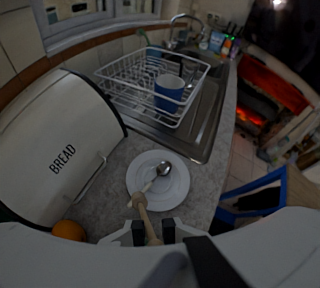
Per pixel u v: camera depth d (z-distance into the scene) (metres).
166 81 0.333
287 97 0.842
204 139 0.350
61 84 0.200
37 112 0.163
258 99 1.246
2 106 0.159
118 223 0.224
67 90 0.199
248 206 0.837
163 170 0.285
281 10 0.309
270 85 0.893
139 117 0.380
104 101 0.243
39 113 0.164
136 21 0.495
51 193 0.171
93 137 0.234
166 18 0.698
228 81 0.591
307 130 0.884
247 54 0.828
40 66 0.217
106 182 0.266
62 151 0.186
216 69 0.841
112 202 0.245
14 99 0.188
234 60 0.893
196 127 0.381
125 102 0.410
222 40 0.812
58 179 0.182
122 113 0.374
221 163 0.318
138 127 0.347
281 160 1.490
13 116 0.142
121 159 0.299
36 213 0.143
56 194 0.180
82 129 0.213
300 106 0.775
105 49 0.400
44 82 0.199
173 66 0.589
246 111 1.563
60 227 0.150
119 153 0.307
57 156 0.180
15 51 0.126
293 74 0.660
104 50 0.399
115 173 0.279
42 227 0.150
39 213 0.148
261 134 1.628
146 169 0.285
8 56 0.116
